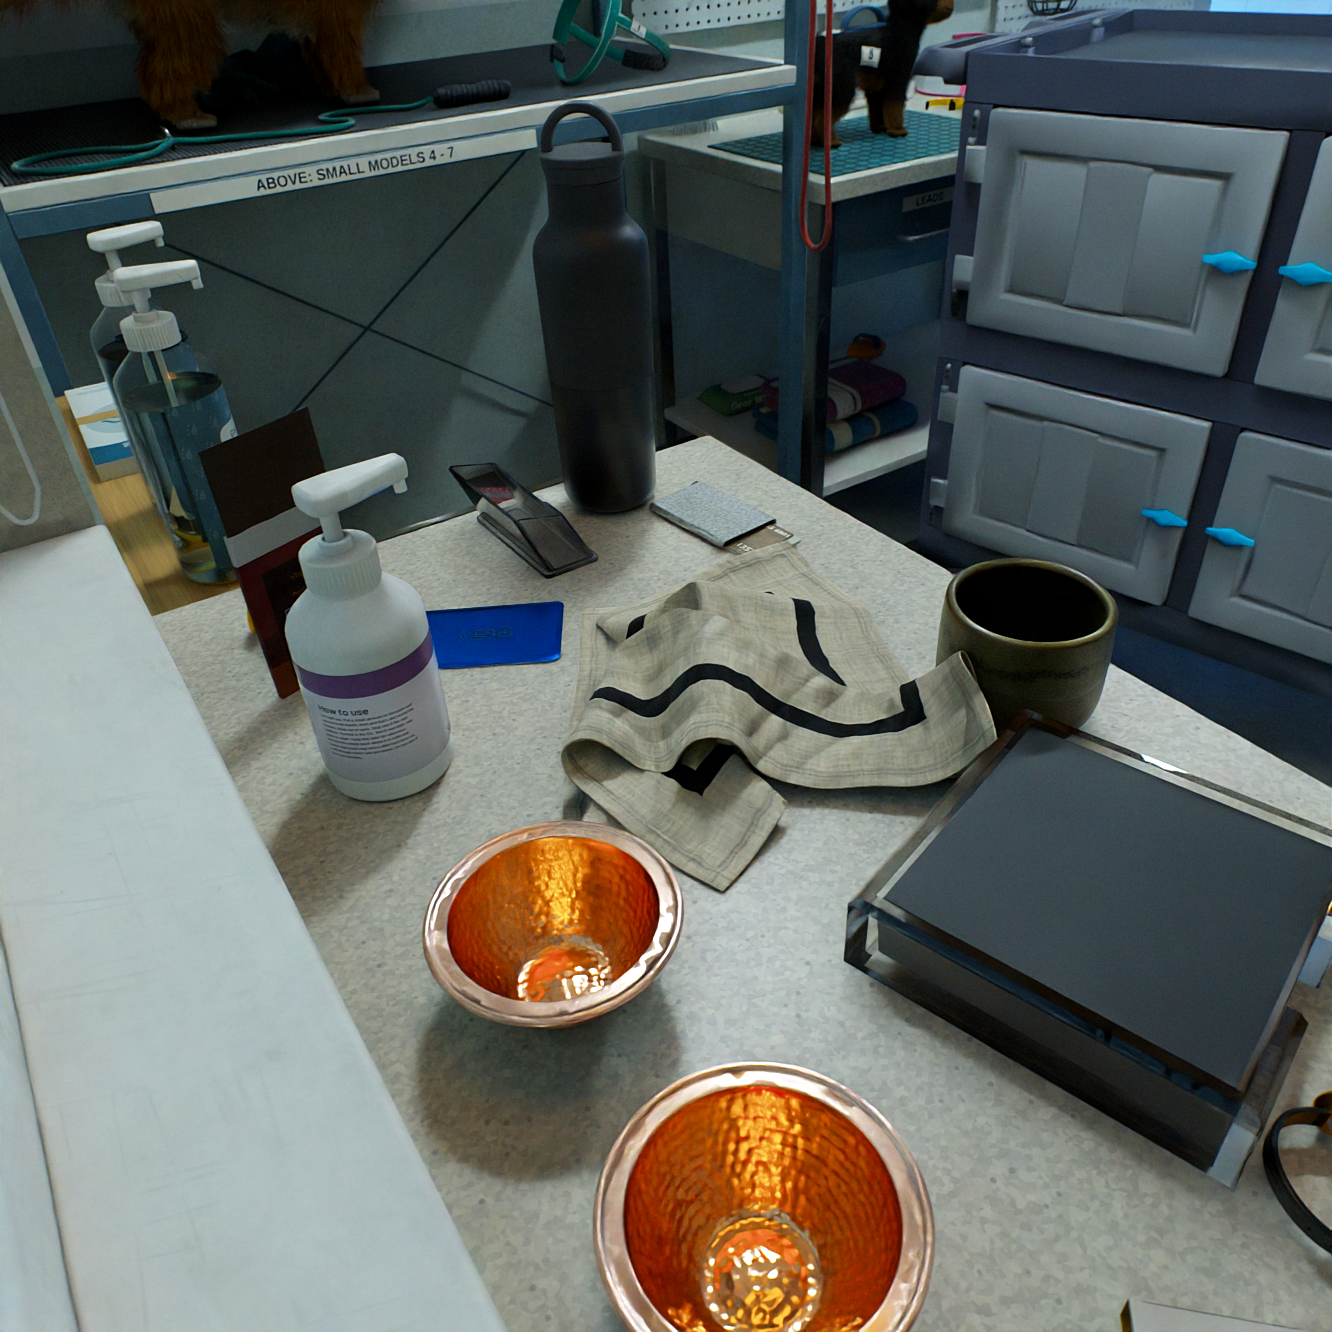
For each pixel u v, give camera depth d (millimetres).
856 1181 341
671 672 558
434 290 2121
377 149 1356
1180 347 1489
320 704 499
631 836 444
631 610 652
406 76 1714
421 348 2163
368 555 477
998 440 1748
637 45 1891
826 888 475
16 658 458
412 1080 408
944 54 1532
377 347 2112
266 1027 302
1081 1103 388
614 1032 421
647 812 504
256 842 362
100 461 940
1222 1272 340
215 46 1351
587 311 666
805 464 2119
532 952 451
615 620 635
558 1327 336
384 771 519
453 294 2146
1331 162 1277
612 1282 304
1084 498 1694
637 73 1624
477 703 594
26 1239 233
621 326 677
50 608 489
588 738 509
